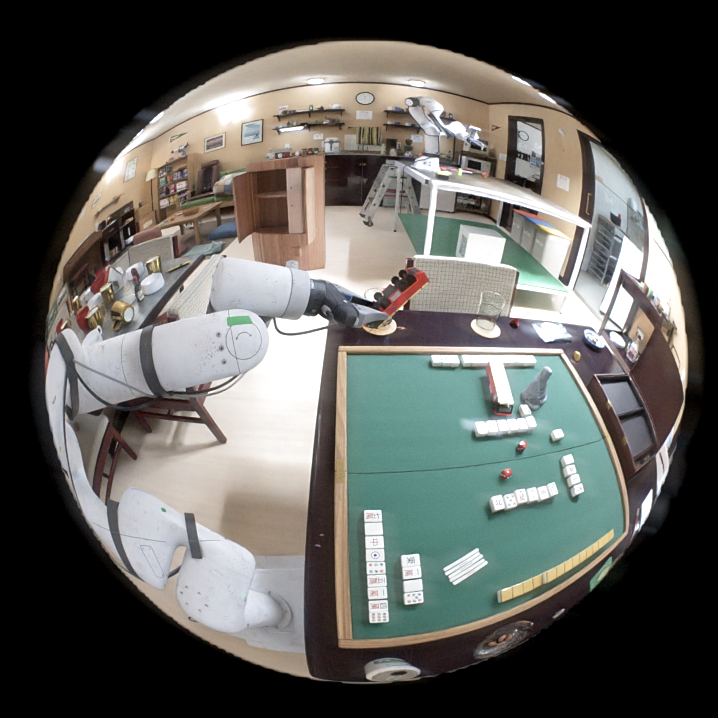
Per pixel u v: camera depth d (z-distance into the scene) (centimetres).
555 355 73.3
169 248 137.9
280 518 93.6
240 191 182.3
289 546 85.8
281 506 97.2
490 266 100.9
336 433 52.7
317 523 41.9
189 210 276.2
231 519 90.4
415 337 77.7
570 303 225.5
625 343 156.7
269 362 153.4
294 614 40.3
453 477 47.5
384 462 49.7
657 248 88.5
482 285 104.8
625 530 28.8
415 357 70.1
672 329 90.2
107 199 233.5
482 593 31.0
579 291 250.4
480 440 53.2
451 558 36.5
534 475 46.7
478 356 69.0
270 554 82.5
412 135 369.8
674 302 80.3
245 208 197.4
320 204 200.6
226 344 29.9
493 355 72.0
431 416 57.4
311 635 26.3
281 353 159.0
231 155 373.2
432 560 36.5
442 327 81.6
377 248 276.1
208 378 29.5
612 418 53.2
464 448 51.9
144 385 27.7
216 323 29.4
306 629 27.5
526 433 54.1
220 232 303.5
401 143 381.7
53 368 13.6
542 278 202.8
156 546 20.9
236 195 176.7
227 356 30.1
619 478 41.3
